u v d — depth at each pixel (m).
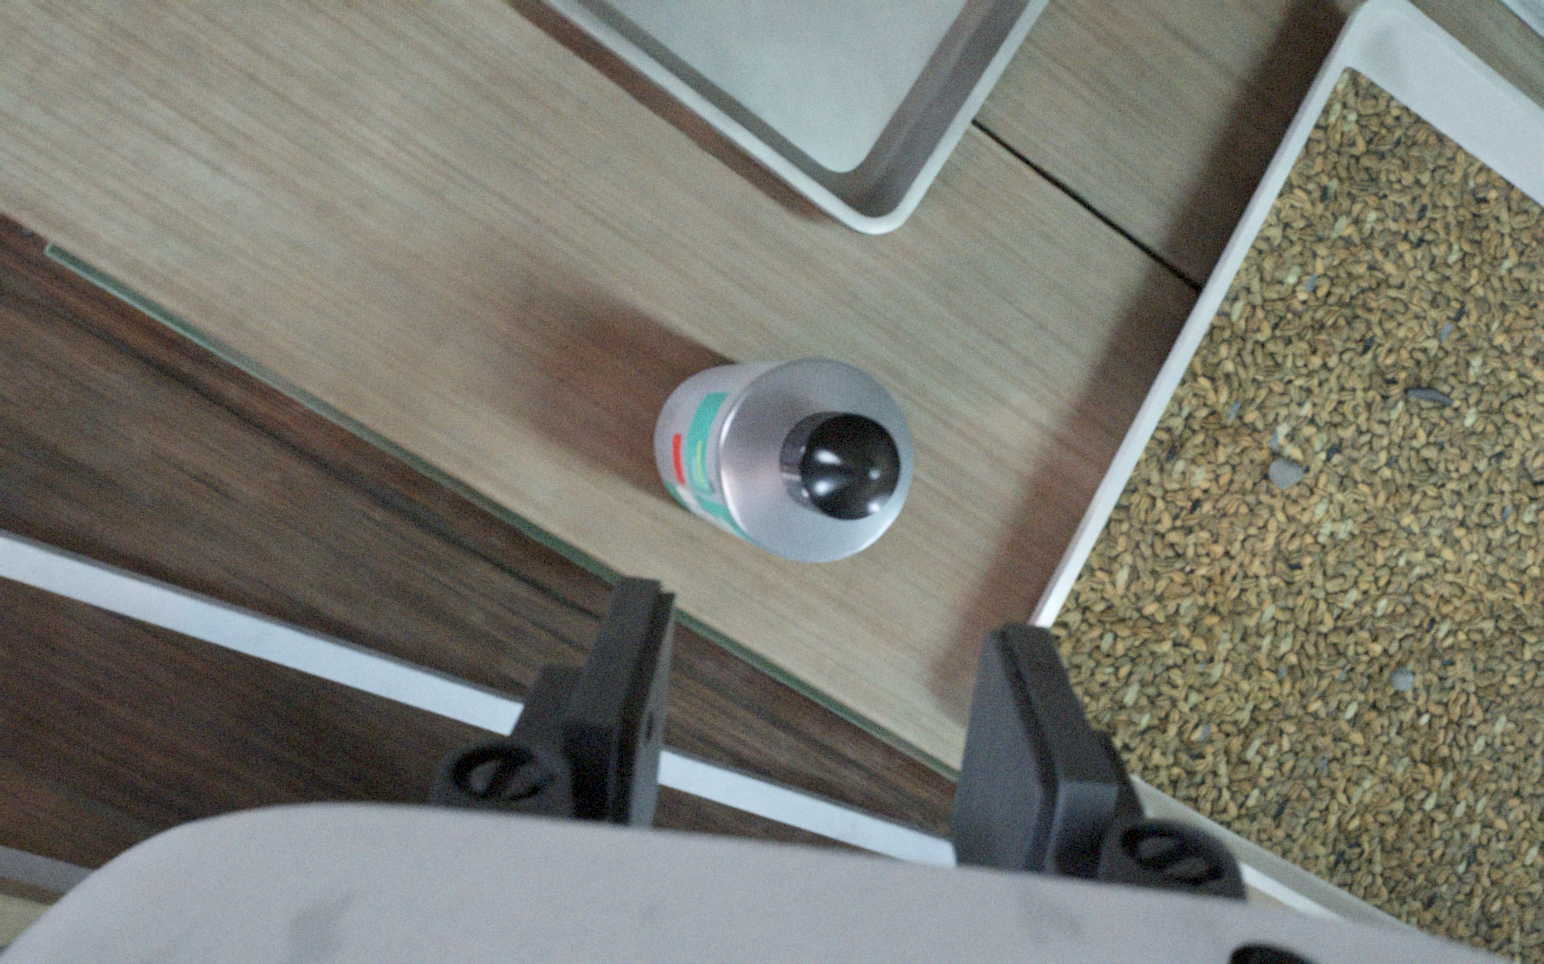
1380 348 0.395
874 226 0.333
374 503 1.142
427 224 0.326
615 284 0.339
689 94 0.319
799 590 0.357
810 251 0.352
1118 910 0.079
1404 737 0.404
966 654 0.371
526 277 0.333
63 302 1.072
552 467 0.337
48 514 1.075
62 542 1.079
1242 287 0.382
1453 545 0.406
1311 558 0.393
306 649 1.006
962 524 0.368
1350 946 0.079
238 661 1.120
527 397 0.335
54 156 0.303
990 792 0.141
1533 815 0.420
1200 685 0.385
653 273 0.341
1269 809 0.394
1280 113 0.386
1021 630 0.151
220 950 0.067
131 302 0.475
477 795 0.110
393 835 0.078
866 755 1.275
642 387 0.342
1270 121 0.386
